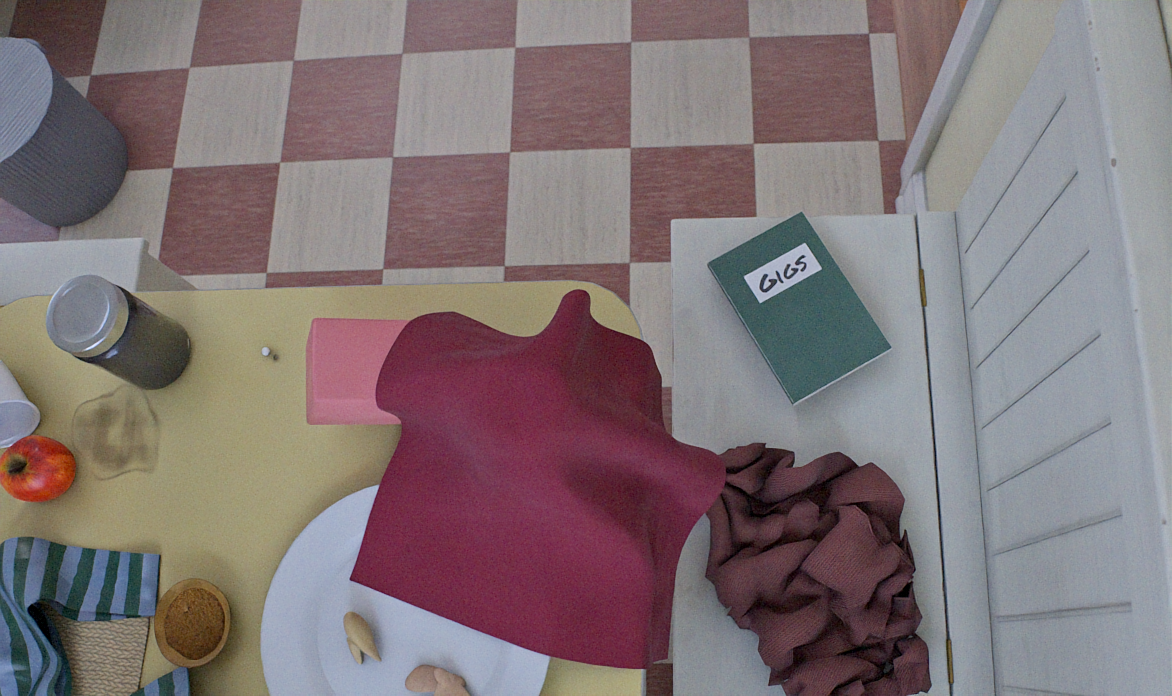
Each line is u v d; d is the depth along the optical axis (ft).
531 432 2.531
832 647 3.558
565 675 2.800
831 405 3.982
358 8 6.482
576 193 5.949
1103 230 2.538
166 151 6.318
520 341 2.853
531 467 2.597
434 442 2.884
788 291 3.994
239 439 3.091
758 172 5.876
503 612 2.819
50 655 2.895
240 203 6.153
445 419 2.701
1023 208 3.264
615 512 2.766
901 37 6.032
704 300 4.156
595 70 6.174
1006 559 3.499
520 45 6.278
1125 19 2.500
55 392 3.199
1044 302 3.079
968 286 3.977
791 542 3.706
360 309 3.175
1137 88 2.442
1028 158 3.198
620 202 5.905
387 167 6.122
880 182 5.786
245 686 2.874
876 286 4.103
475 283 3.163
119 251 4.493
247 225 6.104
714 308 4.142
